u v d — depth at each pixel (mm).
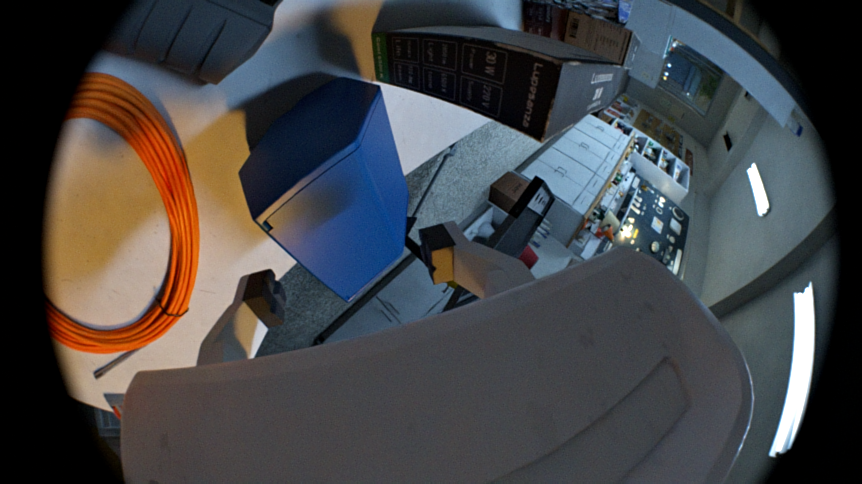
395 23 139
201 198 117
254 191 86
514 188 2215
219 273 159
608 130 2726
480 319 53
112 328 63
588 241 2339
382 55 144
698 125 3340
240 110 107
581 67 88
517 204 767
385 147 136
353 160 98
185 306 126
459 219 2232
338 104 115
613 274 60
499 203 2331
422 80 137
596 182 2240
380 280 1882
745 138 1413
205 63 55
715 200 2436
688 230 2433
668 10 529
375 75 165
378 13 124
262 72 102
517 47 84
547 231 2469
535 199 915
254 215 78
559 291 57
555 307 54
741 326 953
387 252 161
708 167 3110
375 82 171
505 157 2128
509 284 70
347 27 119
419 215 1733
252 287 73
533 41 117
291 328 1392
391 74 152
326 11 99
